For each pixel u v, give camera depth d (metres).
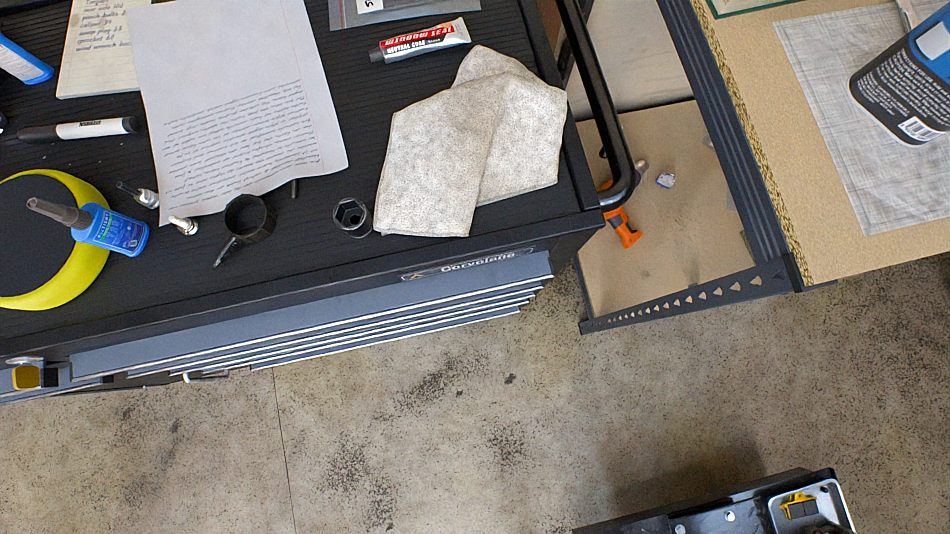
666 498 1.153
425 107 0.419
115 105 0.450
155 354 0.461
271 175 0.426
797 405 1.201
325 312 0.470
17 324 0.401
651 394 1.212
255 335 0.465
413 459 1.180
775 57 0.414
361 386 1.222
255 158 0.435
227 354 0.540
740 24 0.422
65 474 1.171
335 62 0.458
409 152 0.417
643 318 0.765
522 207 0.423
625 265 1.096
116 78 0.451
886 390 1.207
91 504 1.154
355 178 0.431
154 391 1.220
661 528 0.936
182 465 1.177
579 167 0.422
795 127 0.398
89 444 1.189
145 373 0.535
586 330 1.178
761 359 1.229
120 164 0.437
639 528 0.937
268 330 0.467
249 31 0.468
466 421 1.201
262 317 0.470
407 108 0.426
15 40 0.471
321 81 0.453
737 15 0.425
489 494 1.160
